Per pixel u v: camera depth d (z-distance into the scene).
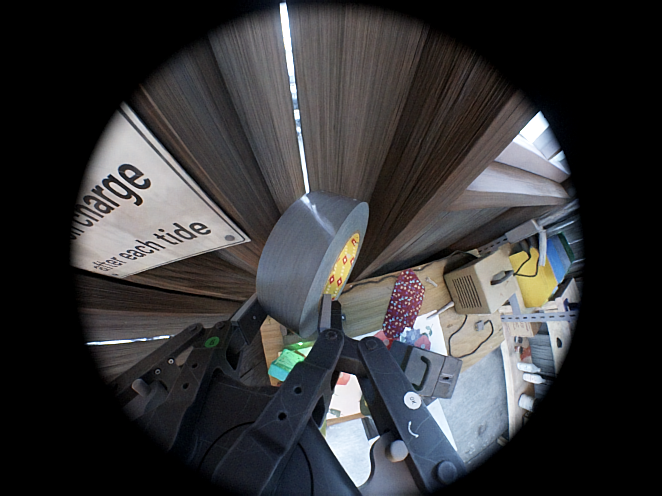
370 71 0.067
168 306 0.171
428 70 0.054
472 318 0.453
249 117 0.086
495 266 0.355
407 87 0.077
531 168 0.132
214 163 0.056
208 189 0.057
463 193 0.102
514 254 0.425
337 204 0.085
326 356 0.053
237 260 0.344
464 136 0.058
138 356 0.129
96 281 0.070
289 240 0.076
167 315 0.197
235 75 0.054
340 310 0.090
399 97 0.086
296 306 0.075
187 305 0.213
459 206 0.125
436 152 0.084
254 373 0.479
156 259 0.087
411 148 0.108
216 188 0.059
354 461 0.752
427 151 0.092
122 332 0.116
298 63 0.058
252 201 0.106
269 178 0.154
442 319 0.459
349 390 0.384
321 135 0.118
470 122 0.050
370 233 0.264
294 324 0.082
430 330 0.447
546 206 0.230
